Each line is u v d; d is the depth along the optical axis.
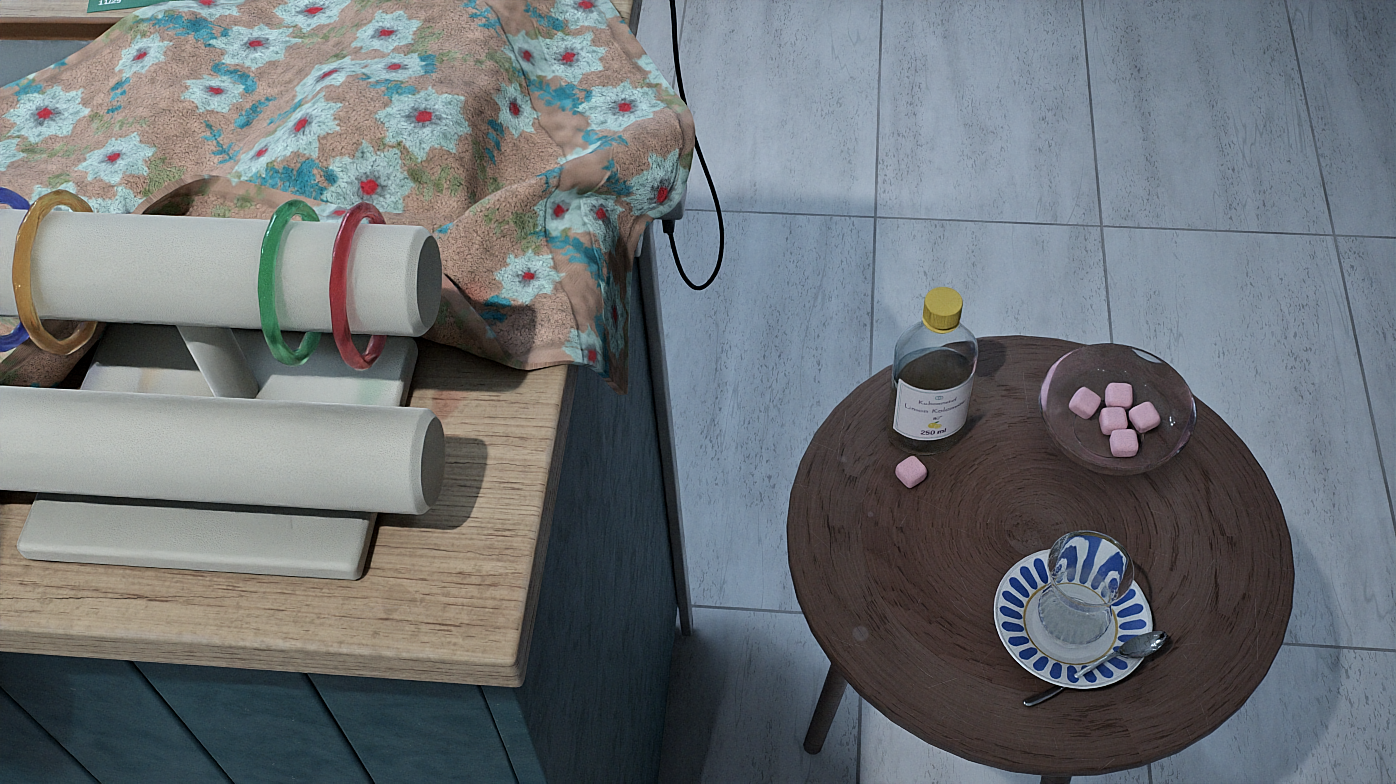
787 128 2.126
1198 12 2.231
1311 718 1.574
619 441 1.079
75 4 0.954
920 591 1.082
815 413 1.833
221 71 0.886
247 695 0.791
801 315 1.924
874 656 1.054
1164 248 1.963
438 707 0.779
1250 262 1.943
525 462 0.732
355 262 0.637
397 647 0.676
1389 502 1.723
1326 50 2.170
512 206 0.788
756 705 1.611
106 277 0.647
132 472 0.670
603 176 0.806
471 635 0.677
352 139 0.805
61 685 0.804
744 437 1.817
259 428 0.665
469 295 0.786
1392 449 1.765
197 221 0.655
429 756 0.841
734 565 1.713
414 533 0.710
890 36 2.230
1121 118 2.108
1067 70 2.170
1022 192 2.033
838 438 1.164
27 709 0.839
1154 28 2.215
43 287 0.652
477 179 0.816
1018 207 2.017
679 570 1.529
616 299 0.833
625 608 1.161
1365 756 1.547
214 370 0.714
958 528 1.112
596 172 0.803
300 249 0.640
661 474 1.369
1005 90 2.151
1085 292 1.926
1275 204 2.000
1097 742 1.009
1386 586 1.660
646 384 1.222
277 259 0.640
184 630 0.685
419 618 0.684
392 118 0.808
